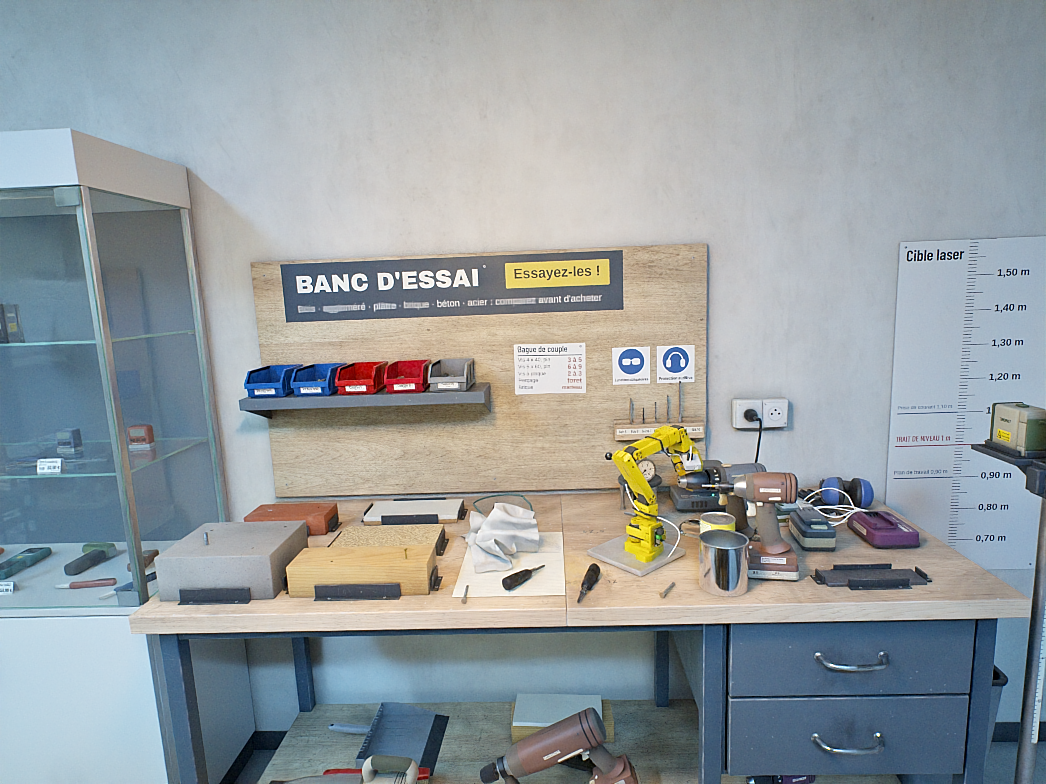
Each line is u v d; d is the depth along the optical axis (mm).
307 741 1869
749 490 1300
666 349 1816
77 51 1758
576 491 1920
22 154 1374
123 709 1593
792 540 1509
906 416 1842
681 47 1704
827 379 1839
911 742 1288
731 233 1780
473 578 1374
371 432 1888
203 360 1865
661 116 1735
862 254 1777
